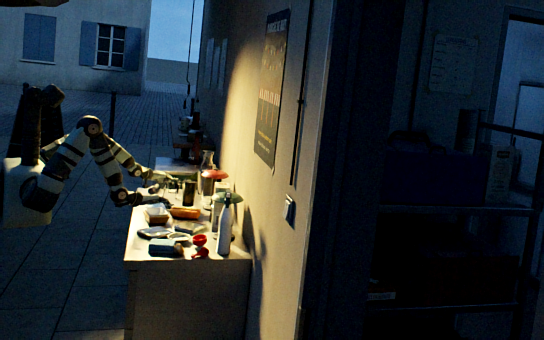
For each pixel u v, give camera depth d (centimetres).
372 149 140.0
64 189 583.1
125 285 364.1
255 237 206.1
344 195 139.2
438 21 207.7
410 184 165.0
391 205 163.2
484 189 181.9
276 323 163.5
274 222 177.0
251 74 246.2
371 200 142.0
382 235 203.0
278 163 178.3
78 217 494.9
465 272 176.2
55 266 381.2
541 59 462.2
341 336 144.8
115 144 232.9
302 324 140.5
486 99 220.0
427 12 204.2
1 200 187.1
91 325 306.6
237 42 301.9
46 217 191.3
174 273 198.6
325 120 134.6
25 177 184.0
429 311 173.2
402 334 190.1
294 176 156.9
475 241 198.0
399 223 210.8
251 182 223.9
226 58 346.7
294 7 174.2
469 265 176.3
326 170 136.6
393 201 164.0
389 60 138.1
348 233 141.2
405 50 204.8
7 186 181.4
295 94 163.6
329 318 142.9
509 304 183.8
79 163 718.2
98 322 310.8
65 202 536.1
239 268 206.7
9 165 190.5
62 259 394.9
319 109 138.0
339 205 139.2
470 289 177.9
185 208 250.0
